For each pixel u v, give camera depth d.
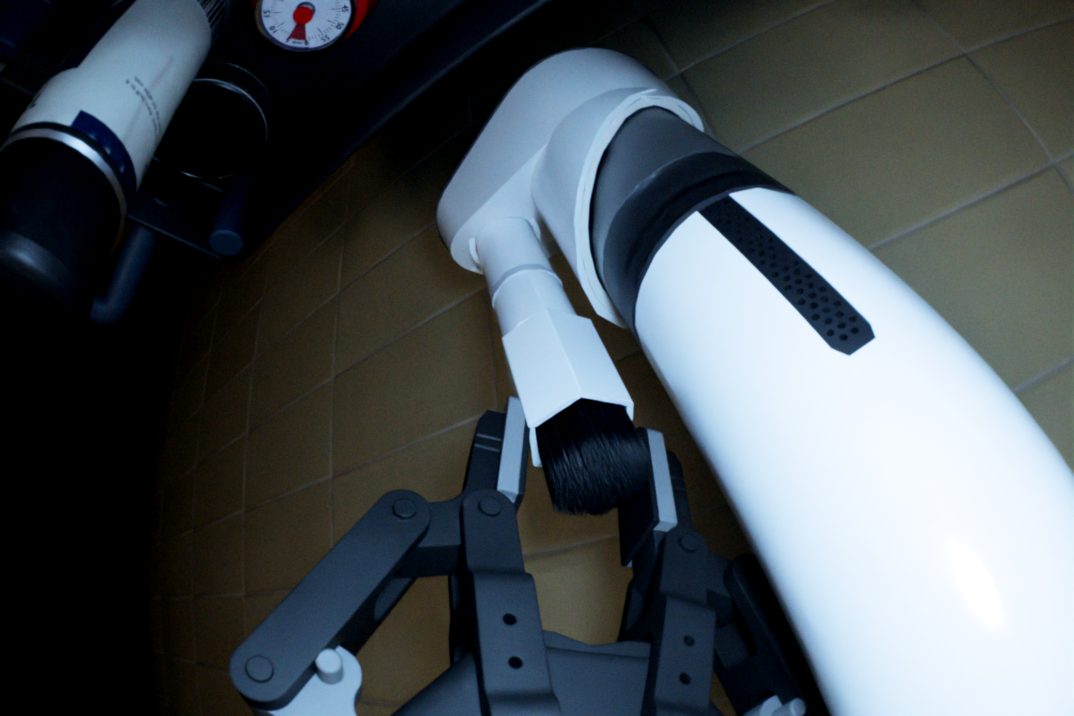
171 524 0.817
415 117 0.646
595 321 0.376
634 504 0.147
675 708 0.083
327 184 0.753
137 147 0.143
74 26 0.174
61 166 0.108
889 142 0.271
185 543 0.747
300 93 0.274
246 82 0.240
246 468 0.649
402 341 0.505
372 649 0.412
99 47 0.124
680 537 0.126
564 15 0.525
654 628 0.104
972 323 0.218
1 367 1.682
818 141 0.304
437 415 0.445
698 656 0.094
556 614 0.323
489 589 0.097
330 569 0.096
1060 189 0.184
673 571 0.117
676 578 0.116
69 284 0.113
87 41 0.124
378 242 0.593
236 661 0.075
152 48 0.144
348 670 0.087
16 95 0.185
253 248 0.311
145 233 0.283
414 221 0.559
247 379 0.723
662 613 0.103
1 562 1.495
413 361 0.485
